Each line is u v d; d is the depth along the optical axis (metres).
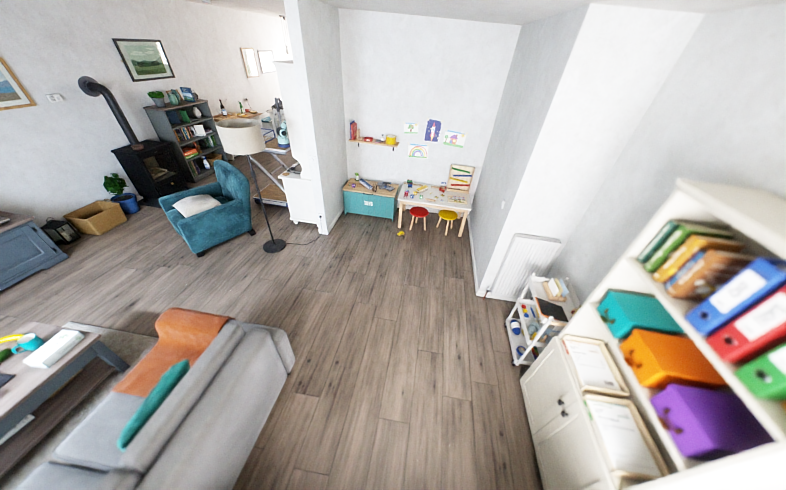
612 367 1.555
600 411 1.362
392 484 1.643
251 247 3.310
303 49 2.364
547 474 1.624
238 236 3.462
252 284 2.833
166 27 3.974
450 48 3.023
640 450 1.238
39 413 1.690
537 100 2.023
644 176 1.645
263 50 6.105
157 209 3.799
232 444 1.393
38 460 1.587
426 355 2.348
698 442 0.883
